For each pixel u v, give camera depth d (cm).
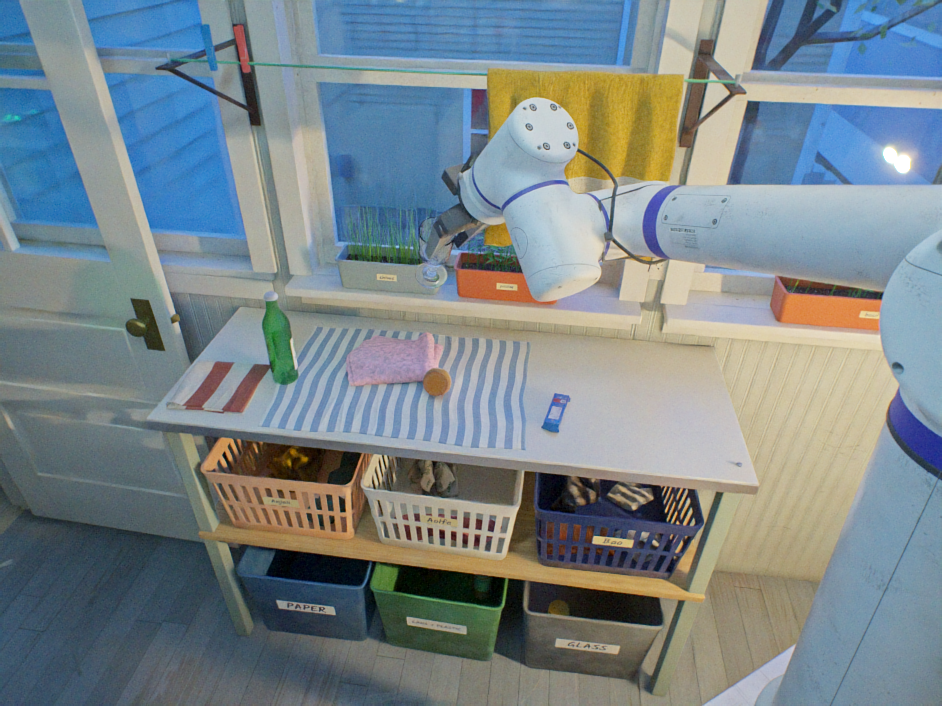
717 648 187.4
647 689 177.2
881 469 43.2
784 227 62.9
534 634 169.5
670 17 119.9
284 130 143.1
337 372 150.1
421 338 155.6
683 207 75.9
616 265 157.8
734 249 69.4
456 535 158.3
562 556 155.9
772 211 64.6
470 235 111.4
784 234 62.9
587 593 201.8
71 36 123.3
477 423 135.6
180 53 147.6
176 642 187.2
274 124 142.6
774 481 184.2
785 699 57.6
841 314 143.9
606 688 177.4
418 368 146.3
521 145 79.7
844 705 49.8
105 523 219.3
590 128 105.8
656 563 154.5
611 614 195.8
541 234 81.5
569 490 166.7
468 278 152.0
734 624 193.8
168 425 135.7
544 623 165.3
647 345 161.0
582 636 167.1
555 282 80.7
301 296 160.1
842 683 49.4
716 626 193.2
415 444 130.2
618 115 102.9
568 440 131.6
